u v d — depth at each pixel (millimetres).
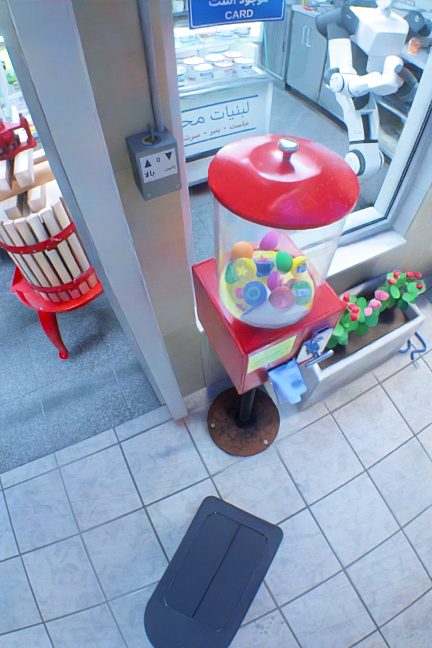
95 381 1656
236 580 837
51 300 1521
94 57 415
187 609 793
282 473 1432
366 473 1418
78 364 1702
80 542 1266
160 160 545
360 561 1219
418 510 1313
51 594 1138
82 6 351
